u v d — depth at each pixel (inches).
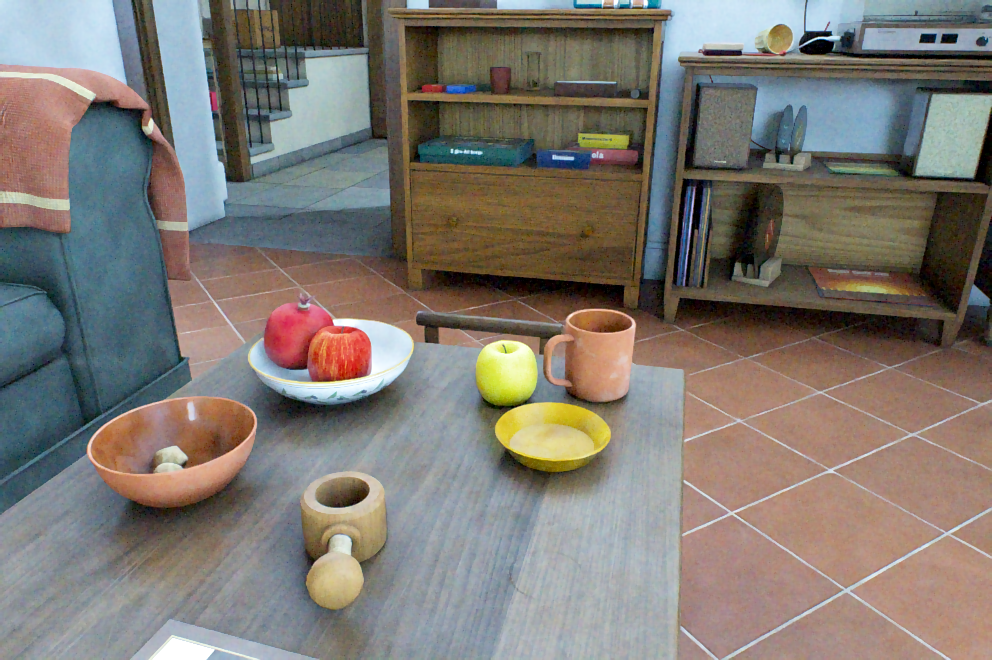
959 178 82.39
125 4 114.08
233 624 22.55
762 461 64.44
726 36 96.95
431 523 27.18
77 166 52.33
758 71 81.24
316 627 22.46
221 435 30.83
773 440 67.72
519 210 97.51
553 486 29.42
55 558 25.27
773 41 91.10
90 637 22.04
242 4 227.19
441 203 99.69
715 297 91.43
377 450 31.80
